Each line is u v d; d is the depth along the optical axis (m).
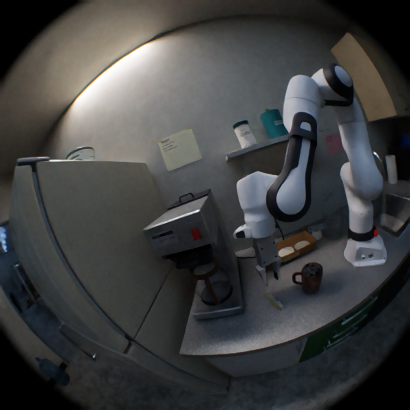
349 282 0.281
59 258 0.188
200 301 0.504
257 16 0.394
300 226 0.782
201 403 0.317
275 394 0.258
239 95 0.652
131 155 0.808
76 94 0.704
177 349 0.371
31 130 0.576
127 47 0.546
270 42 0.492
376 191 0.199
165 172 0.808
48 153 0.906
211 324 0.416
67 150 0.862
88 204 0.318
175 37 0.554
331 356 0.317
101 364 0.624
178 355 0.352
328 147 0.640
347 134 0.260
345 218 0.594
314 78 0.223
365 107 0.443
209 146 0.746
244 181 0.362
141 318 0.327
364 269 0.270
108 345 0.190
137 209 0.546
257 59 0.561
